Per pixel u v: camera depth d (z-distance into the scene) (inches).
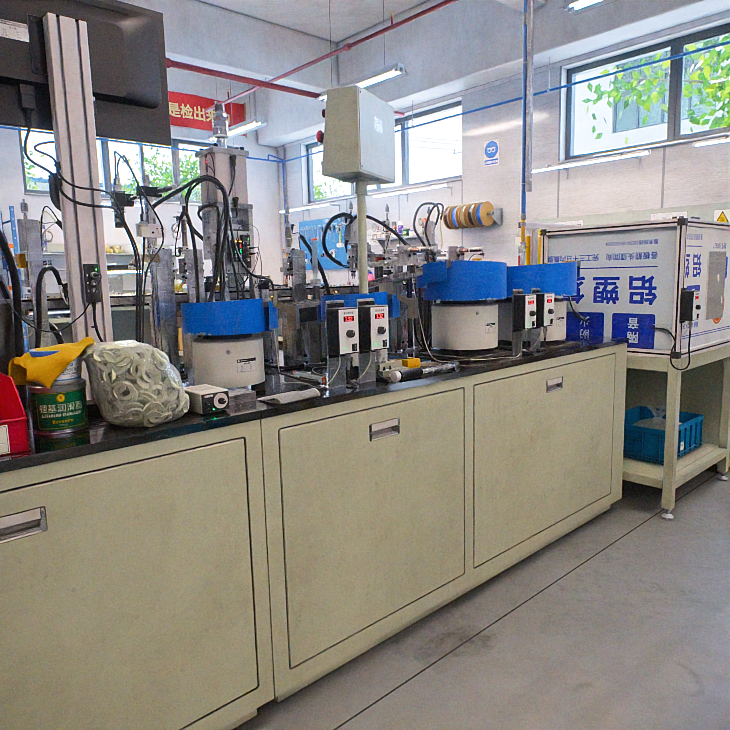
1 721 42.17
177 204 328.78
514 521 83.95
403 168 299.13
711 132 197.86
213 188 76.04
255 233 362.91
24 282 63.56
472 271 78.27
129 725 48.55
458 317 80.51
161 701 50.26
